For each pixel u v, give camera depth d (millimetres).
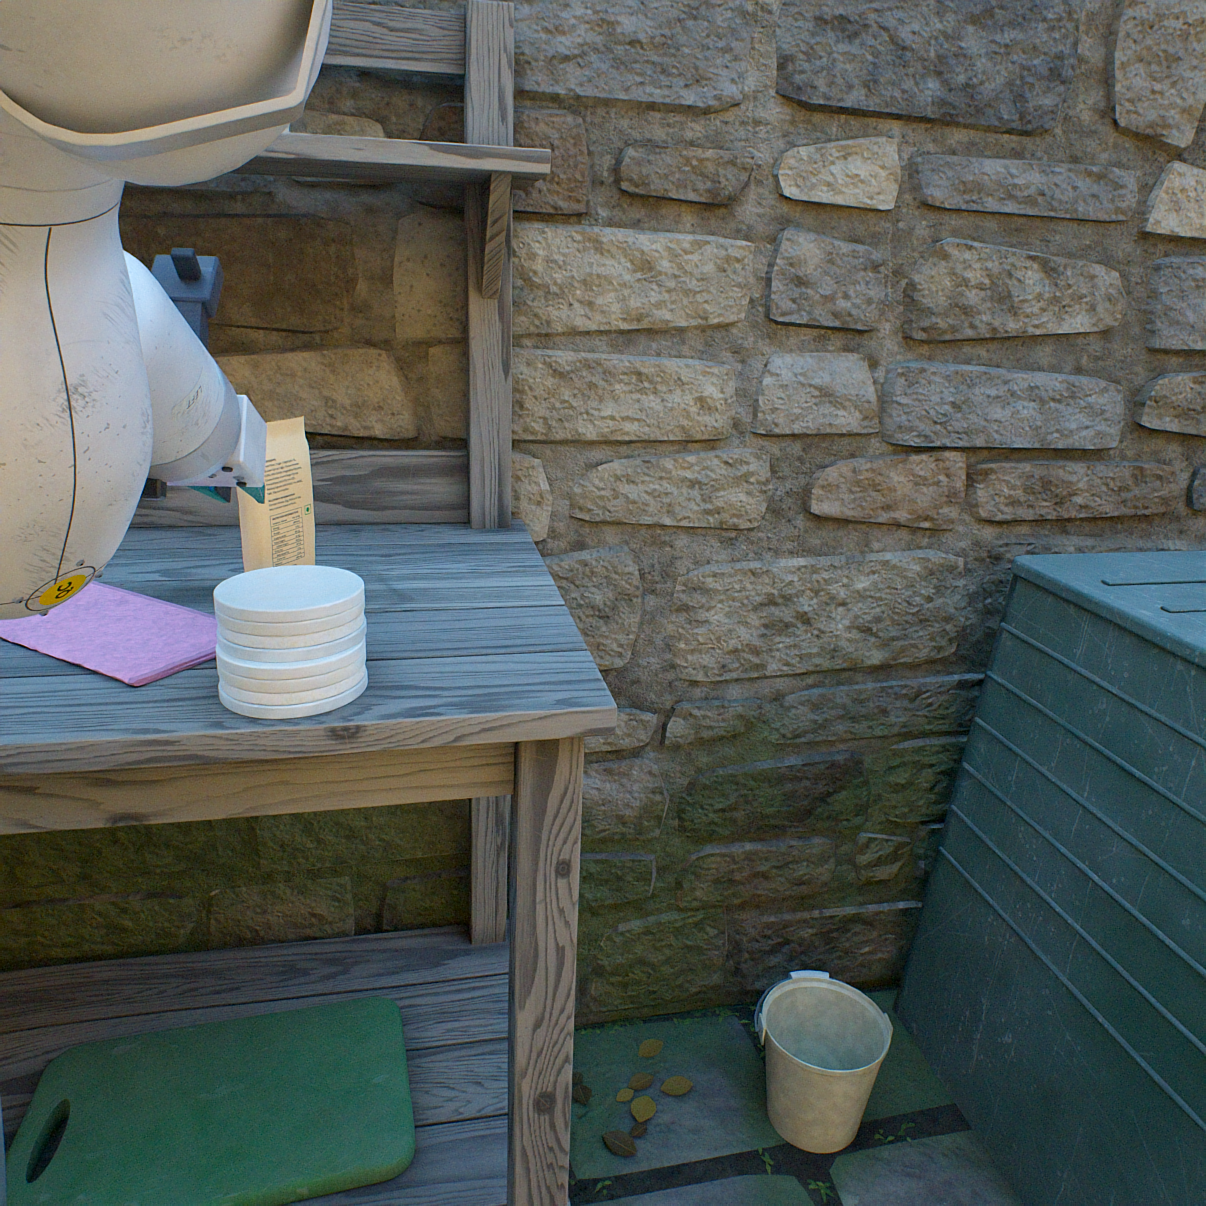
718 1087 1388
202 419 468
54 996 1192
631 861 1411
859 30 1111
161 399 424
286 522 750
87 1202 916
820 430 1263
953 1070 1382
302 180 1041
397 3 1004
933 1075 1423
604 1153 1274
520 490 1196
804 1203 1214
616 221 1131
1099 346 1320
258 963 1265
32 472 327
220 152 231
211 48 202
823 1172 1259
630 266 1142
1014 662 1277
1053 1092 1178
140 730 613
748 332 1208
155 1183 929
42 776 639
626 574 1265
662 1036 1479
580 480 1220
